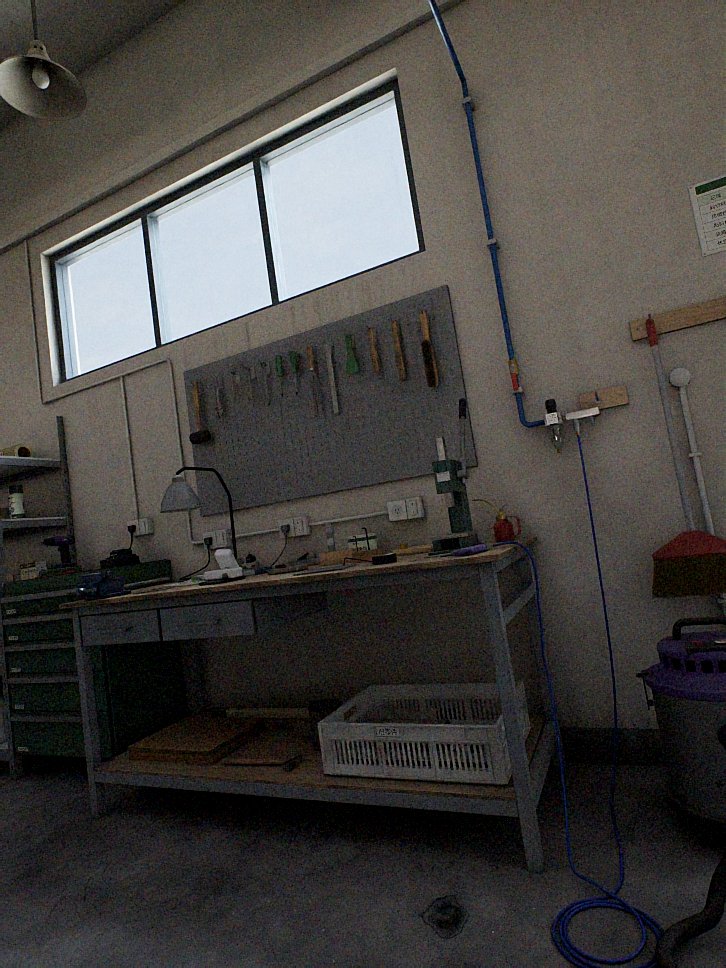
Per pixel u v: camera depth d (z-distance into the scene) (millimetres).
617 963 1155
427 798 1614
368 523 2454
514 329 2199
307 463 2570
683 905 1292
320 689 2540
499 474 2213
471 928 1317
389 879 1546
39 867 1886
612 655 2025
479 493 2246
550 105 2157
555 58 2152
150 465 3017
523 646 2160
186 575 2893
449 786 1627
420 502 2319
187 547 2894
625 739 2001
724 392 1893
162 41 3040
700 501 1917
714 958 1136
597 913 1306
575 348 2100
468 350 2277
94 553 3189
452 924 1338
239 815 2047
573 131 2119
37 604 2687
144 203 3115
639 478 1999
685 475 1938
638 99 2025
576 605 2081
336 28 2573
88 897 1670
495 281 2235
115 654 2542
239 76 2809
